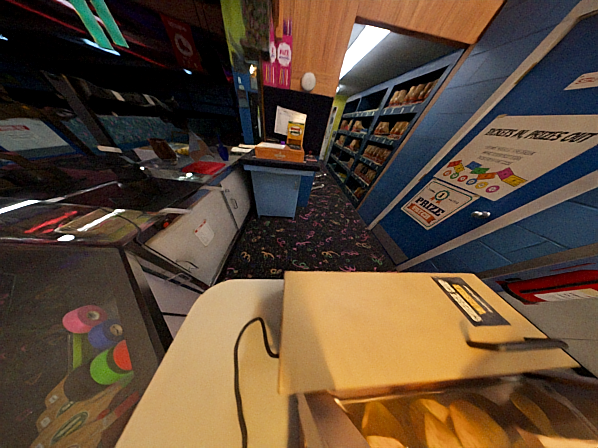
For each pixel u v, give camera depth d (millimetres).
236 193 1362
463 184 1023
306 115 1306
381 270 1503
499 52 897
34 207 1678
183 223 711
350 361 156
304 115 1305
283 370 145
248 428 185
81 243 416
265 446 176
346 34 993
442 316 208
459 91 1099
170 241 639
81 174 717
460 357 171
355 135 2854
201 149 1007
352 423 113
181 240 707
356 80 2848
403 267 1447
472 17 950
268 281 355
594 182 578
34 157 2620
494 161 878
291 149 1232
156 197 623
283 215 1964
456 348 178
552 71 706
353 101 3494
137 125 4135
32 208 1661
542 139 717
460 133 1055
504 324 209
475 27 983
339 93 4116
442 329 194
